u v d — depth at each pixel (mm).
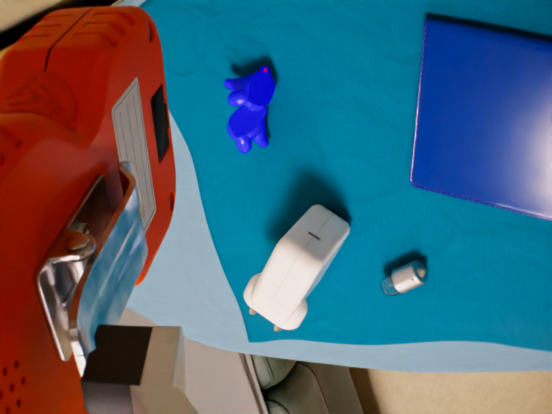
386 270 410
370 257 412
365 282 422
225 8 378
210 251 475
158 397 94
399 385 1555
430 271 395
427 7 324
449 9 319
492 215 359
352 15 345
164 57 413
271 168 416
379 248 405
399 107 357
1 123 106
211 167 438
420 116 346
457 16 319
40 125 112
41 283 111
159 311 533
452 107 335
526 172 330
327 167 397
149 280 521
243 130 384
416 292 407
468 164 344
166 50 410
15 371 103
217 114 416
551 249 351
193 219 468
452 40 319
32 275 110
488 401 1452
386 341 436
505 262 368
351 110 371
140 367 101
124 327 109
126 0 412
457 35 316
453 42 319
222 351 1091
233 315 494
